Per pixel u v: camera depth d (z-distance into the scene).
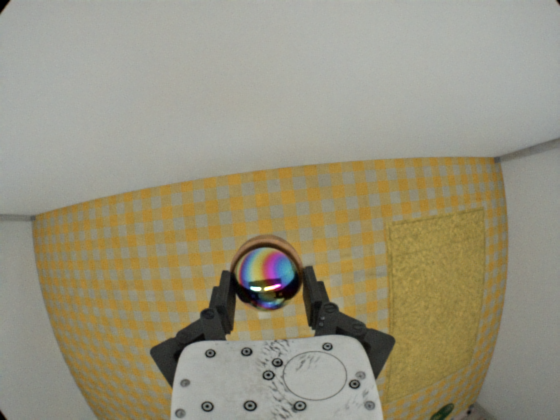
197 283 0.490
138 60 0.107
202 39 0.107
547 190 0.331
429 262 0.501
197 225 0.494
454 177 0.515
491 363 0.494
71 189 0.343
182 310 0.486
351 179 0.506
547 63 0.073
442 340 0.496
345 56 0.141
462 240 0.506
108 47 0.084
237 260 0.194
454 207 0.512
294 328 0.492
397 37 0.113
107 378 0.467
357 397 0.081
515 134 0.287
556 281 0.284
